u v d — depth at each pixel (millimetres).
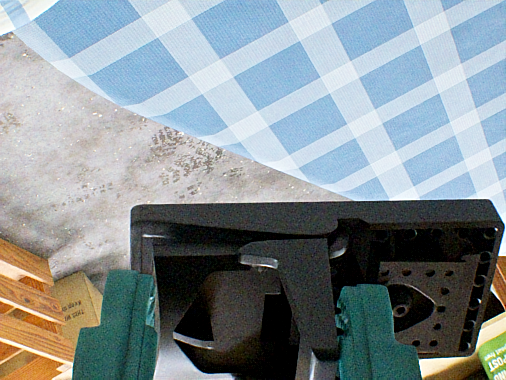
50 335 2054
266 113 472
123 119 1917
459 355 302
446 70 497
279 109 474
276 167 518
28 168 1933
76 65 400
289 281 250
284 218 271
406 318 288
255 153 498
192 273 261
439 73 497
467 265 277
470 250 293
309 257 258
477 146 571
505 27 485
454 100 522
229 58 431
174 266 260
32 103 1787
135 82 421
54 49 389
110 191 2093
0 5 351
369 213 276
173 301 262
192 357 278
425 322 285
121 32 394
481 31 480
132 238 268
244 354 280
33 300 2068
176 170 2117
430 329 286
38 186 1990
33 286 2165
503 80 523
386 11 442
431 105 518
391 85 490
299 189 2357
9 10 355
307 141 504
